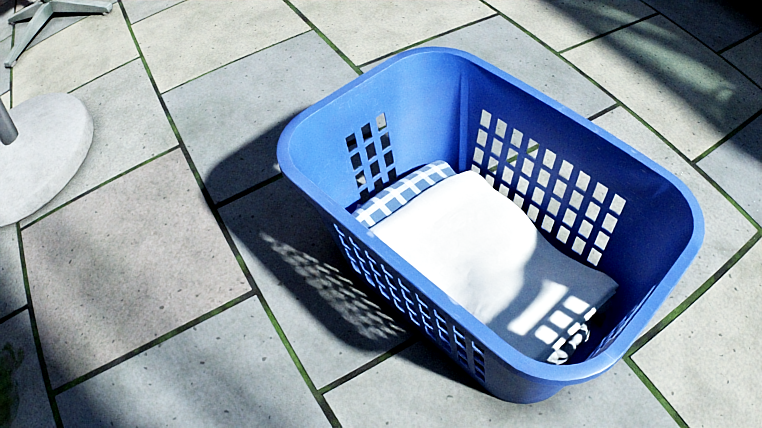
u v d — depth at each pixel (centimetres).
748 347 86.2
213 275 104.2
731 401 80.5
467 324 65.1
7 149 119.5
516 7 153.7
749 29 147.9
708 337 88.7
